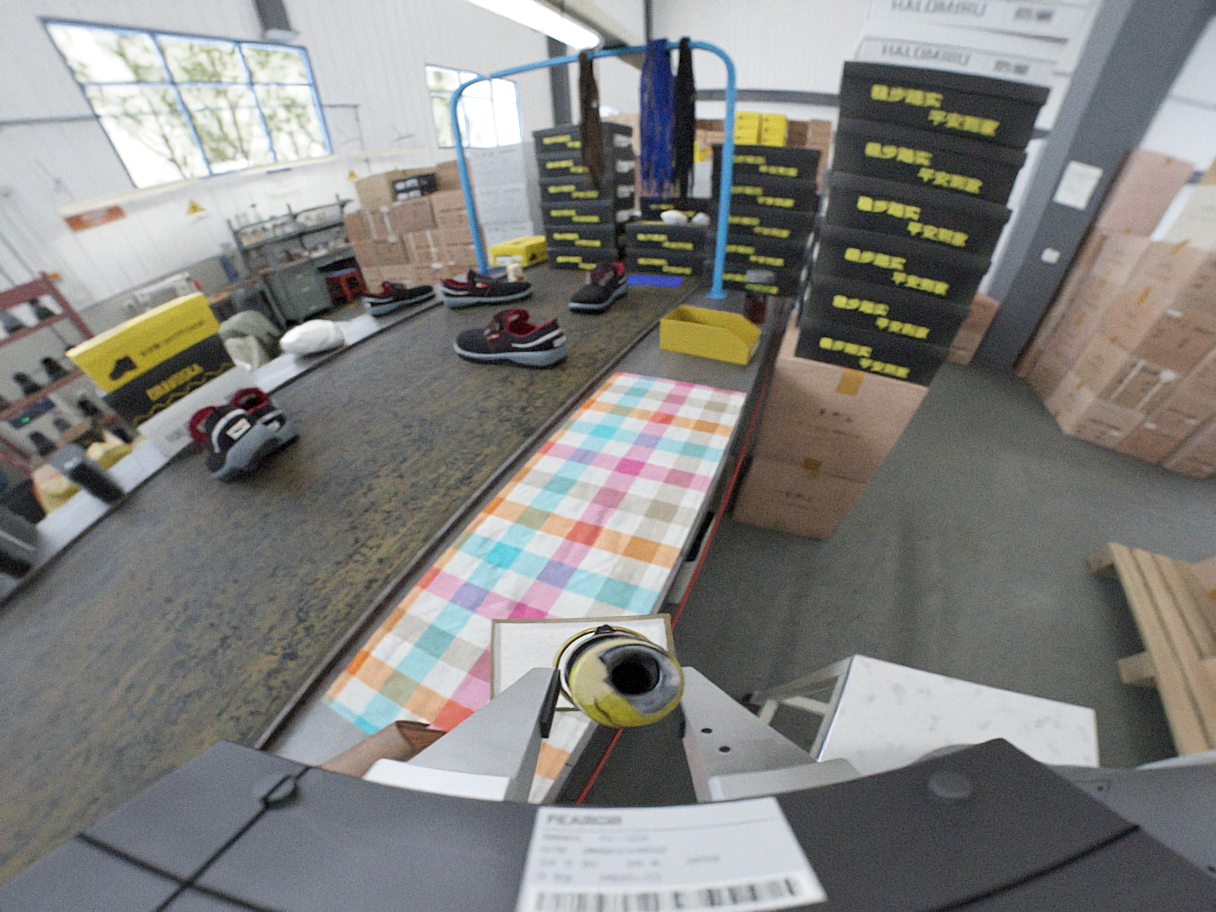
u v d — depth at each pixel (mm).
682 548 480
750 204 1031
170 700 274
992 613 983
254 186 2681
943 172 427
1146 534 1094
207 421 430
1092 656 766
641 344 932
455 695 335
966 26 233
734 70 638
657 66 669
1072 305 1689
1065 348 1783
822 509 1181
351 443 669
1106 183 1099
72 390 1929
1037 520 1260
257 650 351
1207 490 1236
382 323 1197
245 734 266
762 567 1229
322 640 373
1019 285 1860
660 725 852
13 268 1221
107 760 197
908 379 765
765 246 1131
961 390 2097
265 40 1728
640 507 533
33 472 1027
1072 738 284
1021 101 274
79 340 1864
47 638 292
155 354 566
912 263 576
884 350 744
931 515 1344
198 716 268
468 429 685
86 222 1525
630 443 638
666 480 571
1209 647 560
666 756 783
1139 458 1516
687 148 858
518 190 2026
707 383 781
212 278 2816
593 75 740
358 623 385
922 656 918
